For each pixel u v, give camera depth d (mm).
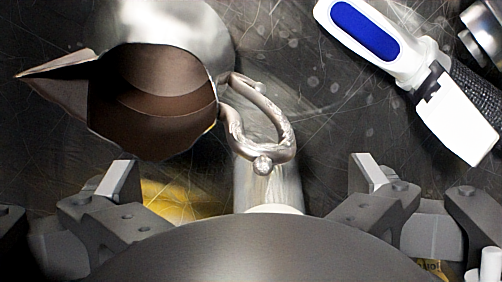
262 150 258
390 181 203
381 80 346
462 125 283
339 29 305
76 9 294
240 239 83
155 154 278
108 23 264
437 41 338
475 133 277
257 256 78
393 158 380
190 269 76
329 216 146
